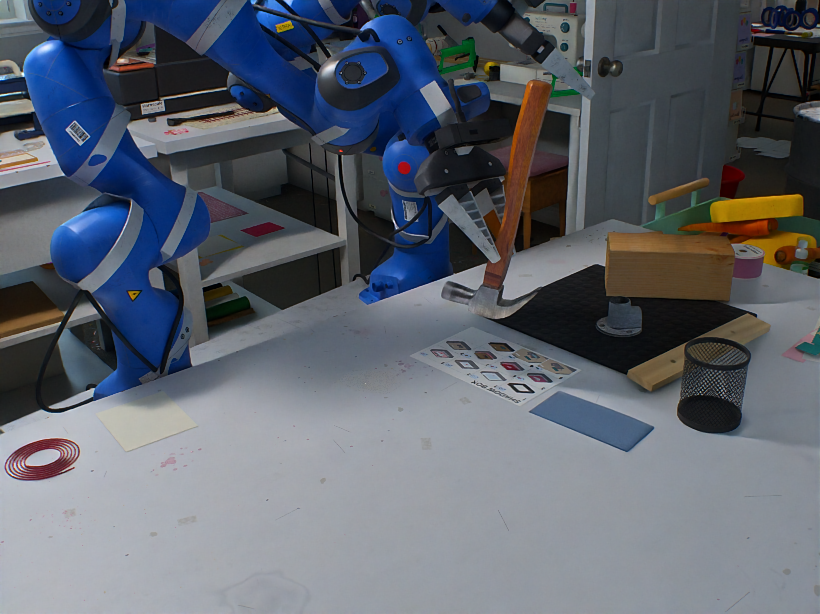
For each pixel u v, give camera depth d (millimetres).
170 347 1300
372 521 966
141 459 1088
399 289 1748
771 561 885
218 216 2942
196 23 1170
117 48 1259
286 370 1294
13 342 2120
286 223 2857
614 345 1330
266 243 2686
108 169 1233
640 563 890
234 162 4573
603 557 900
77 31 1147
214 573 893
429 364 1299
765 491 993
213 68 2538
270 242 2694
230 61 1231
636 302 1473
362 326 1426
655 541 921
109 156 1220
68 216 2122
